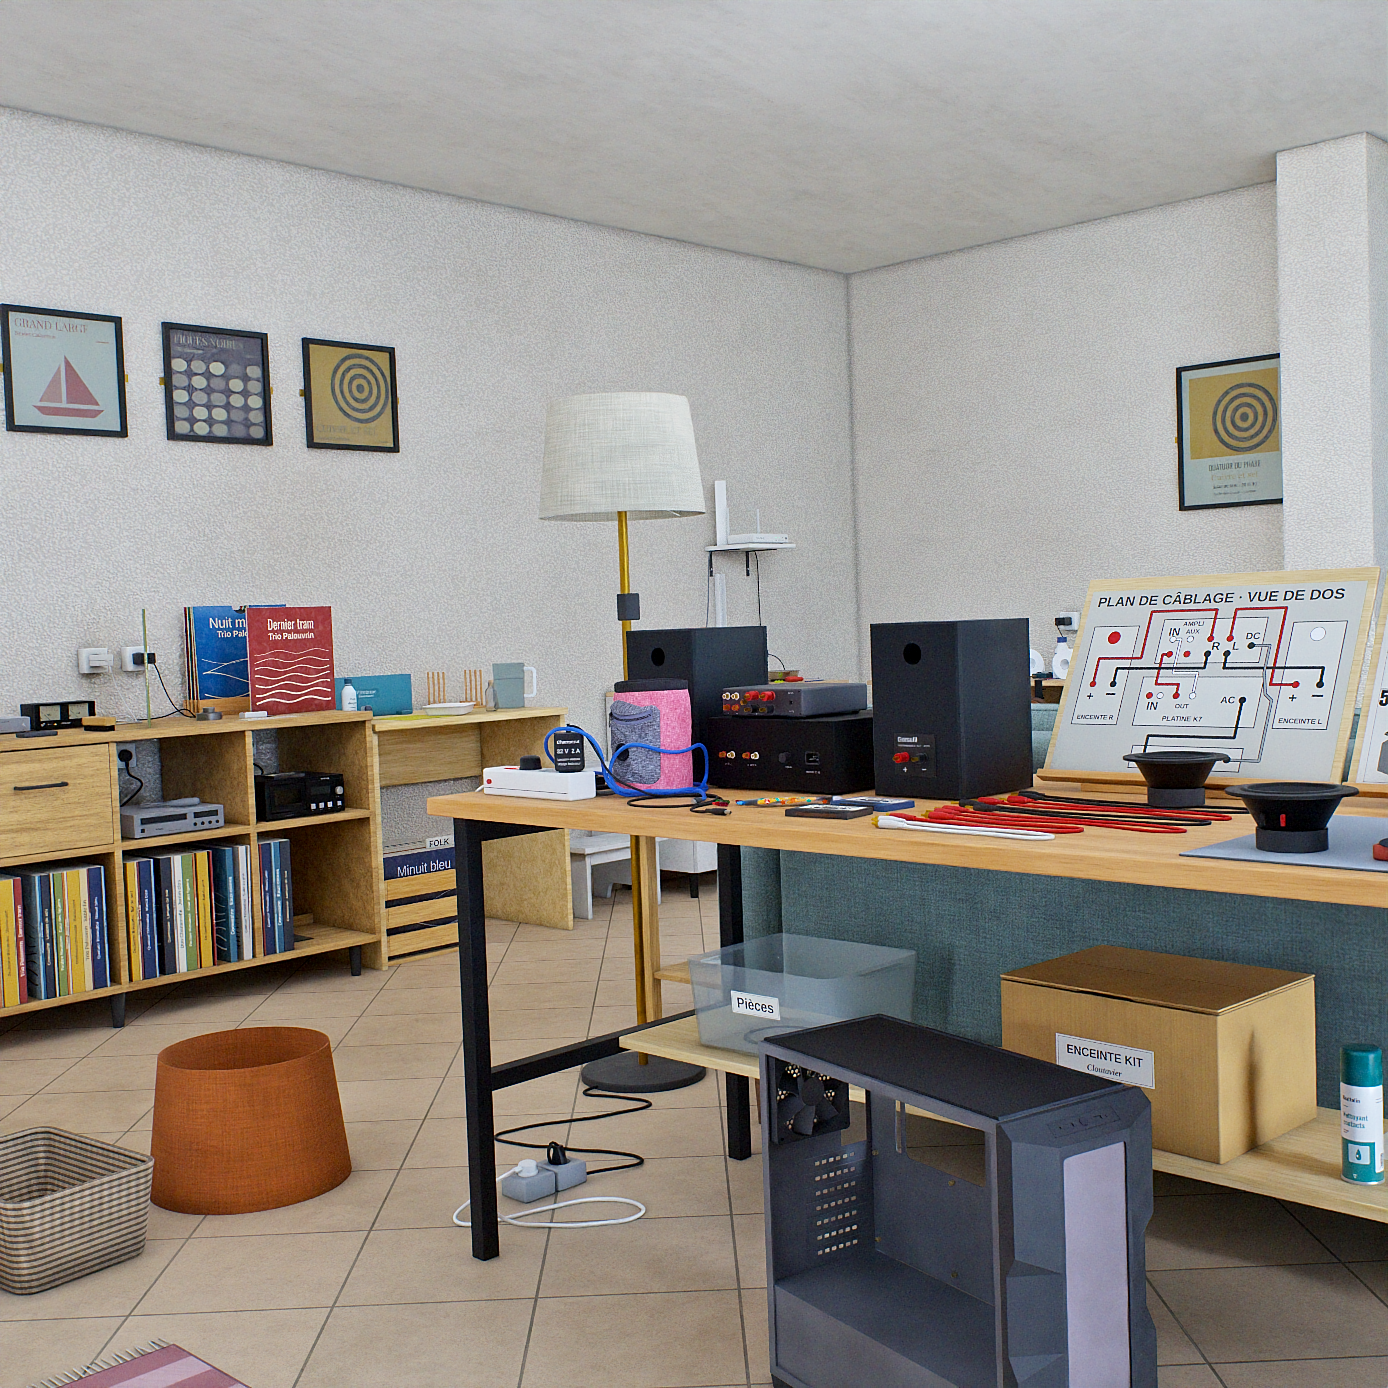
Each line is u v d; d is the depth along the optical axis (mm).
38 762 4077
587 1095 3508
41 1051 4062
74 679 4659
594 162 5267
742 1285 2491
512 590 5818
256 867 4523
